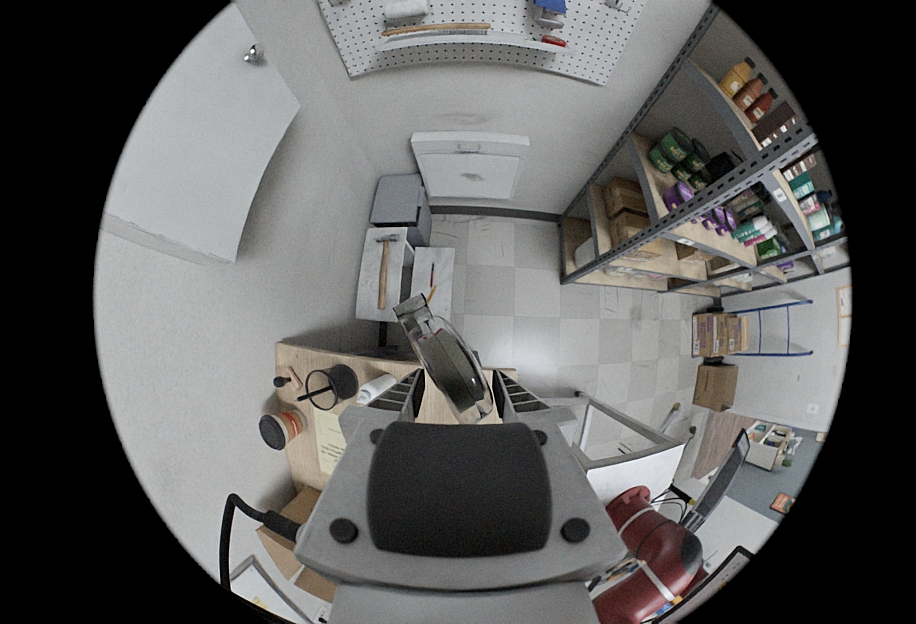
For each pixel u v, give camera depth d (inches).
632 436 49.11
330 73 15.13
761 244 19.13
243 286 13.52
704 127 14.71
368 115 24.22
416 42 11.38
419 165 34.55
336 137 23.71
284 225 18.36
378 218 37.53
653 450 17.53
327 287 28.55
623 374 51.81
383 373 17.71
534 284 54.88
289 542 6.72
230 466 8.07
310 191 21.67
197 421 6.40
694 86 9.82
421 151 30.94
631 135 21.96
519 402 4.22
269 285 17.13
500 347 52.86
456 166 35.21
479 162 33.85
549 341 53.07
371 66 15.39
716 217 17.27
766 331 28.32
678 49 6.52
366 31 10.40
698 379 49.88
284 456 15.82
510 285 54.80
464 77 19.18
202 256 6.71
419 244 51.09
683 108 14.08
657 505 15.14
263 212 14.84
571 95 19.81
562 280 53.22
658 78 11.98
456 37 11.14
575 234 52.66
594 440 49.33
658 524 9.30
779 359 21.06
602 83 15.90
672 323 53.68
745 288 35.49
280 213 17.35
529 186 43.17
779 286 23.34
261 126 7.74
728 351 36.20
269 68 5.47
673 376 51.40
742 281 35.01
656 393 50.81
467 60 16.05
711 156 18.86
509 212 55.07
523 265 55.49
